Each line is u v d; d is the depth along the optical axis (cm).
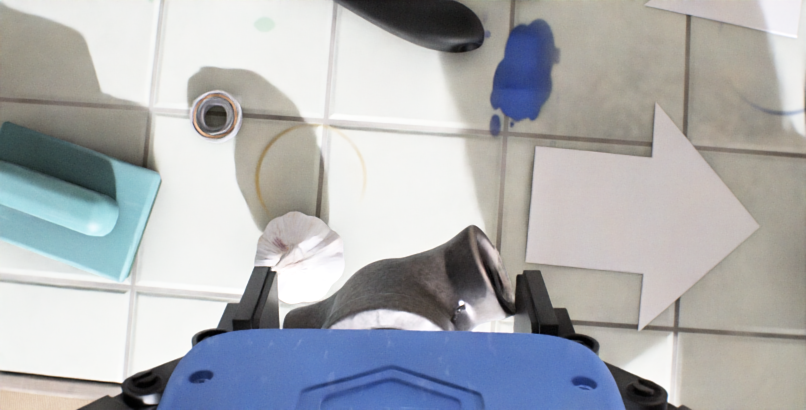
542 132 53.4
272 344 20.4
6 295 53.7
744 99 53.2
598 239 52.5
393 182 53.5
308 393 18.5
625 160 52.9
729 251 52.1
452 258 27.0
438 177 53.4
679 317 52.0
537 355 20.0
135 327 53.2
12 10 55.5
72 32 55.2
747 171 52.7
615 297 52.3
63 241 51.9
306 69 54.4
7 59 55.2
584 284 52.4
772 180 52.6
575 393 18.6
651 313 52.0
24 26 55.3
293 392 18.4
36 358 53.2
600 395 18.6
